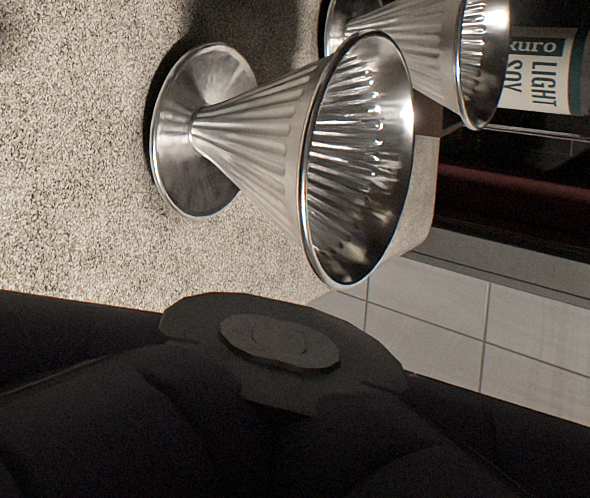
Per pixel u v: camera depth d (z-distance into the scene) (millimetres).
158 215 331
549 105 471
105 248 304
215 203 349
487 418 52
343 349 61
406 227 594
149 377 52
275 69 404
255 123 281
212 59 338
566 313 706
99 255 302
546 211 770
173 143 323
